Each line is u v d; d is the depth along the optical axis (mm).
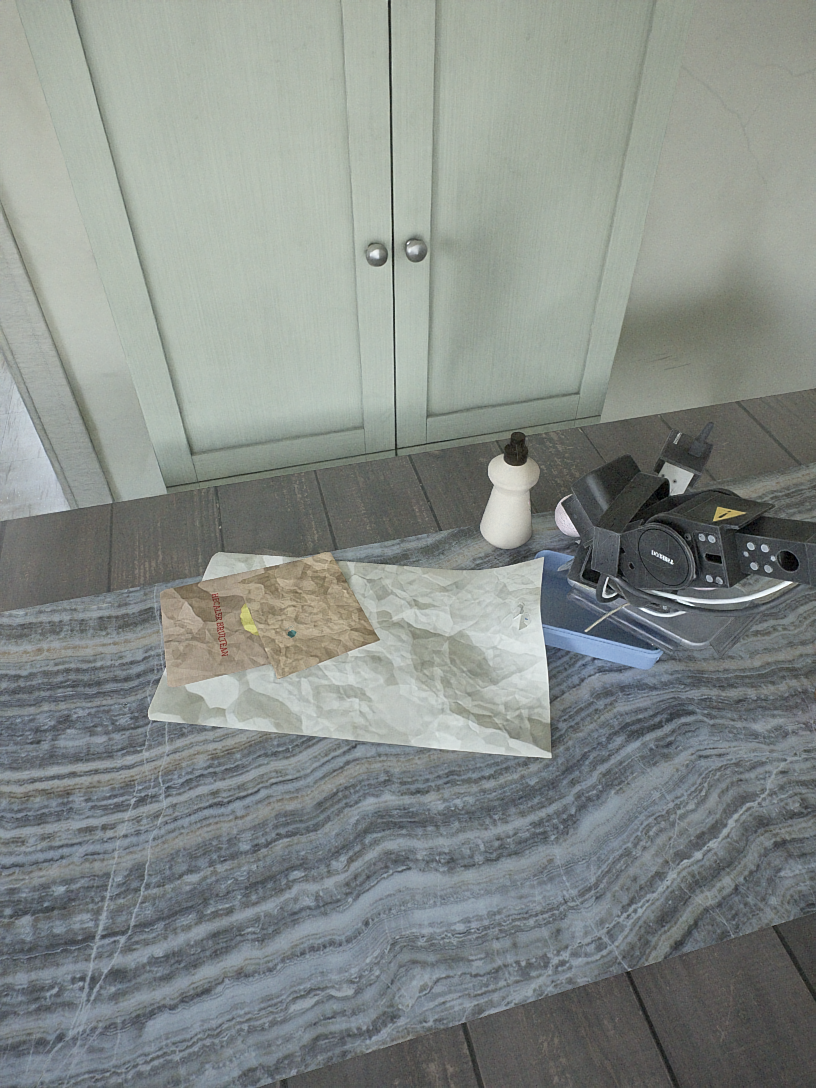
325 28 911
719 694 858
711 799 767
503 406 1392
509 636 891
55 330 1419
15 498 2387
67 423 1544
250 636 914
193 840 736
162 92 912
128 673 877
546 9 960
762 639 915
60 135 908
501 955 662
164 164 967
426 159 1043
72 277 1360
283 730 822
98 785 777
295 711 840
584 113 1064
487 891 702
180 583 980
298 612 940
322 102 966
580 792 772
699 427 1233
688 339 1851
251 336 1167
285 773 787
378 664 886
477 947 667
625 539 593
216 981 647
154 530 1055
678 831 743
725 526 522
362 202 1060
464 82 994
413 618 936
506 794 771
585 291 1273
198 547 1031
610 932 676
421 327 1227
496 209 1129
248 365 1200
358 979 649
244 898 697
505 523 989
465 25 948
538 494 1112
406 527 1060
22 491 2412
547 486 1125
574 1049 614
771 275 1782
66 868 716
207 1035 619
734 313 1833
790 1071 604
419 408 1342
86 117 902
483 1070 604
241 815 754
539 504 1096
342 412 1313
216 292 1103
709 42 1371
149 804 762
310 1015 629
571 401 1427
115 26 855
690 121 1465
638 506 607
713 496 574
